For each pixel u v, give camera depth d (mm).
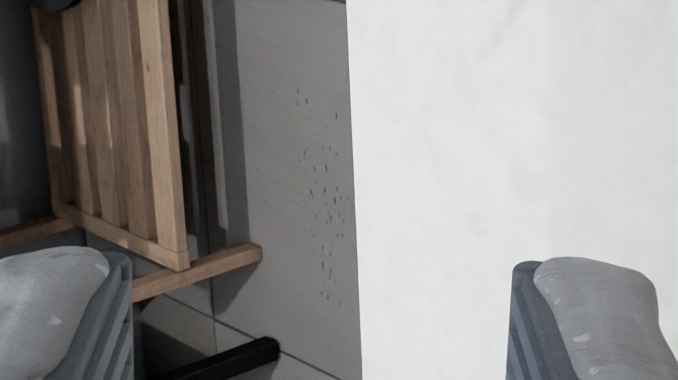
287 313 1903
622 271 151
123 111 1849
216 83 1902
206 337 2061
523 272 153
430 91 228
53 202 2039
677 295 200
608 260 208
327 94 1739
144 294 1813
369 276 249
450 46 222
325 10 1707
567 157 210
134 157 1855
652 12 193
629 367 132
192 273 1851
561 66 206
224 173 1936
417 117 231
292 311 1893
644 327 142
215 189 1960
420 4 225
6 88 1987
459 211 229
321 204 1797
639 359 134
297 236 1848
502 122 218
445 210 231
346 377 1840
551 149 212
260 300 1942
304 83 1767
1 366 130
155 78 1777
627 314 144
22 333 135
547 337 139
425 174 233
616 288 147
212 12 1873
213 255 1888
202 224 2003
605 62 200
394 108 235
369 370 255
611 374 131
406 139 234
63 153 1994
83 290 145
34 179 2042
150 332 2172
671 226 198
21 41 1986
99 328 140
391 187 240
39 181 2047
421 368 245
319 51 1732
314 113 1766
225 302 2005
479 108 220
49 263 148
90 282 146
